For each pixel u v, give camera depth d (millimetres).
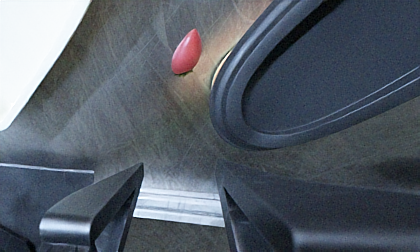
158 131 277
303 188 77
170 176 302
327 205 67
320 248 58
